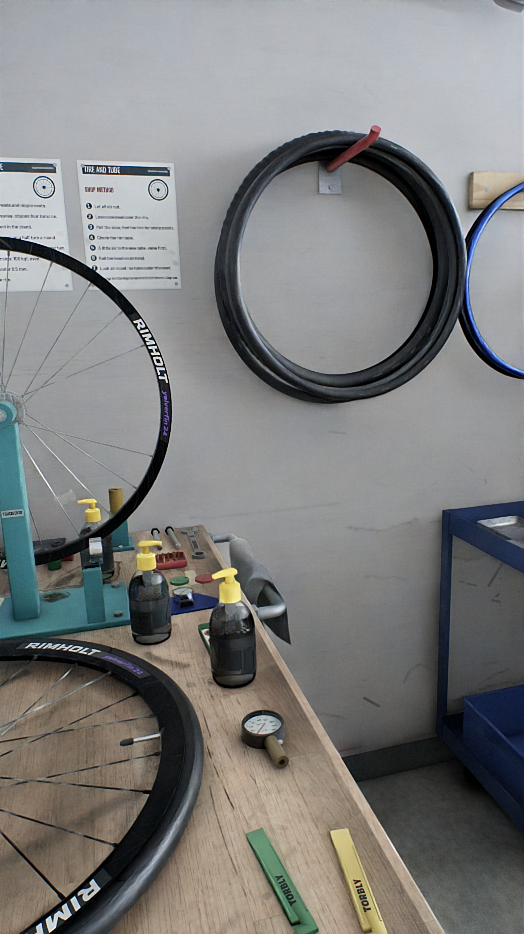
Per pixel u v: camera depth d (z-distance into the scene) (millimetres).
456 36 1542
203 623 1012
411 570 1824
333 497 1709
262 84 1446
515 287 1726
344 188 1545
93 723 783
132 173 1410
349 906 522
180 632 1014
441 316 1559
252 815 624
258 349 1412
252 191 1339
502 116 1615
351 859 563
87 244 1415
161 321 1494
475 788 1885
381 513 1759
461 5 1530
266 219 1510
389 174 1531
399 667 1883
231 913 520
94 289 1438
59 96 1343
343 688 1845
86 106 1360
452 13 1528
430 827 1745
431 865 1622
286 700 817
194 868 565
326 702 1839
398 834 1724
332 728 1863
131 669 838
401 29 1504
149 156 1414
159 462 1118
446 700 1914
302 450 1657
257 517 1662
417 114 1556
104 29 1339
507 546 1503
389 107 1534
